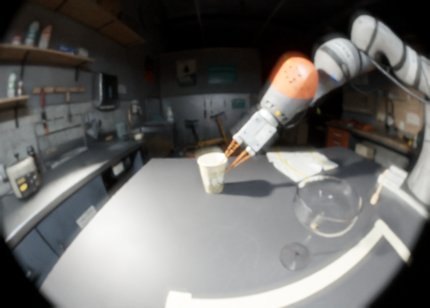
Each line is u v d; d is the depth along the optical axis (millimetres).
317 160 525
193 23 3135
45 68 345
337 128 1646
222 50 2534
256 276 134
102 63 1013
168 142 1634
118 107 1404
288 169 497
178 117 2866
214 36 4497
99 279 80
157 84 2629
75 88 706
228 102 2774
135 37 1221
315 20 2294
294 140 3572
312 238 177
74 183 333
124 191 386
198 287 122
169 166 600
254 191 392
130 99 1674
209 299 99
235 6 2553
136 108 1722
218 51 2542
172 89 2748
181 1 2253
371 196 187
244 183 443
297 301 59
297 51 5064
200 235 243
